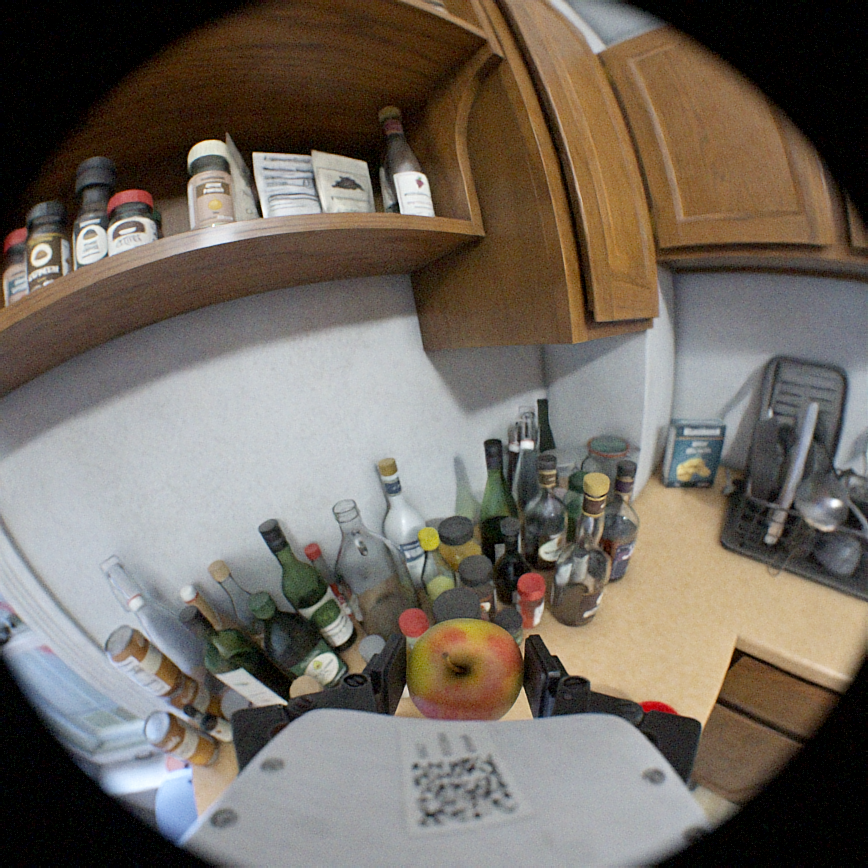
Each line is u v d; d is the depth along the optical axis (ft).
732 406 1.930
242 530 1.298
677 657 0.893
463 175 0.868
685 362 2.231
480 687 0.308
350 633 1.398
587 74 0.620
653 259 1.221
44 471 0.597
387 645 0.363
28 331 0.279
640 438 1.899
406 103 0.770
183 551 1.111
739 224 0.844
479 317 1.233
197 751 0.580
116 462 0.855
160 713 0.592
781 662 0.557
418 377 1.734
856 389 0.779
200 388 1.059
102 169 0.272
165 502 1.033
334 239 0.771
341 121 0.816
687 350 2.169
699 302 1.878
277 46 0.296
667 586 1.302
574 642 1.201
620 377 1.882
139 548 0.957
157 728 0.516
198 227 0.514
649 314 1.239
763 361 1.535
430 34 0.376
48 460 0.610
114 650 0.553
